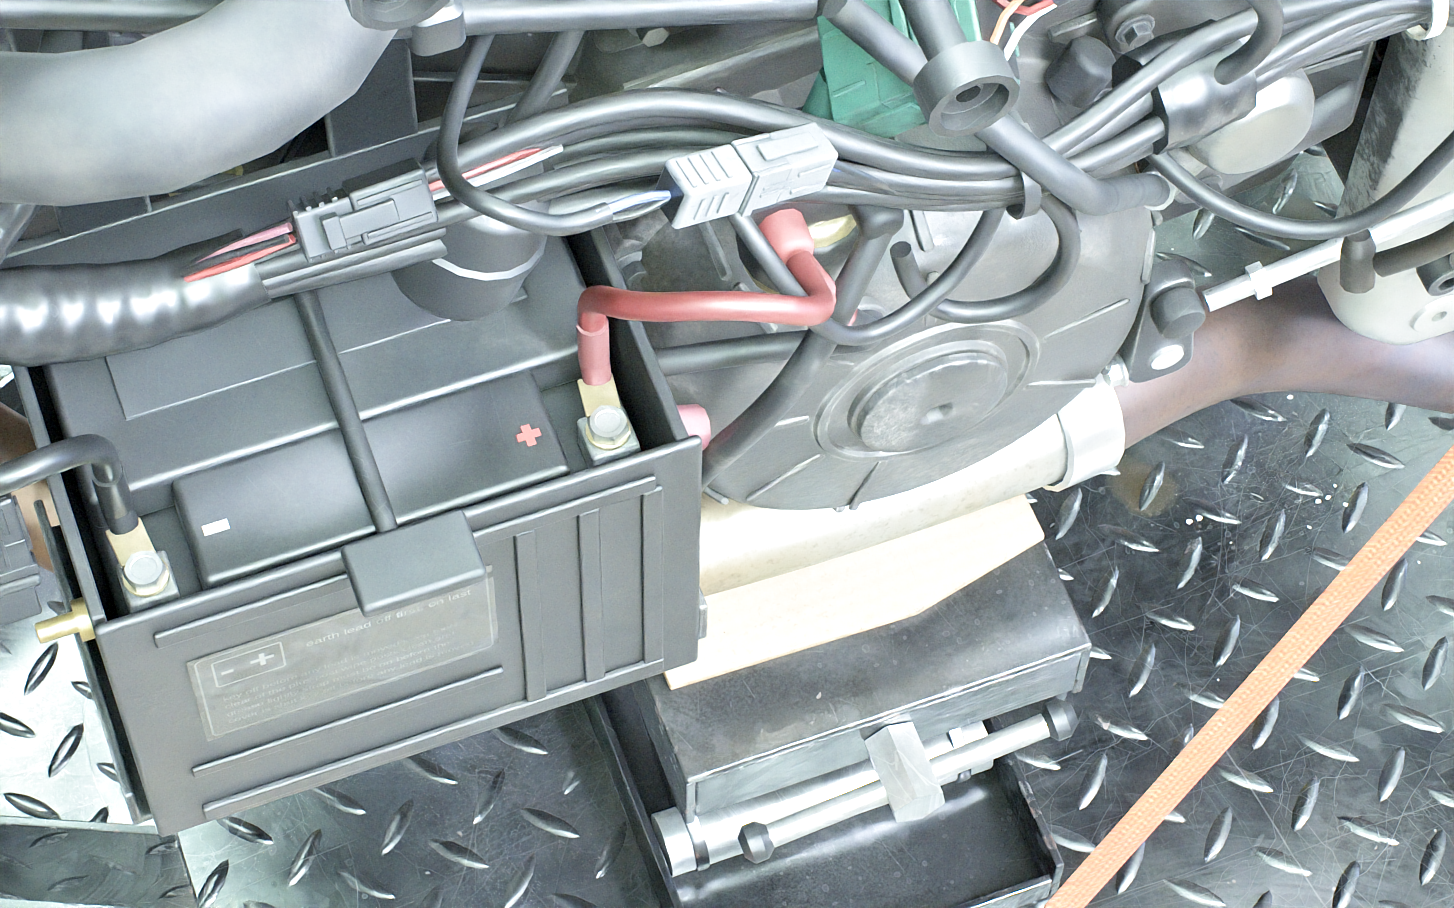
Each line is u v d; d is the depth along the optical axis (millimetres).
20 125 754
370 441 963
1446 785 1496
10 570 906
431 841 1476
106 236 950
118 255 960
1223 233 1631
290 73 759
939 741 1466
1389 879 1475
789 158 878
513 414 968
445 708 1014
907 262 969
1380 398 1351
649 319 913
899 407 1097
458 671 997
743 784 1296
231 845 1475
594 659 1018
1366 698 1515
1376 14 958
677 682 1290
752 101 898
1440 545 1552
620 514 952
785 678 1296
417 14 729
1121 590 1539
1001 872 1468
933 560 1316
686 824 1443
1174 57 932
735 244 1056
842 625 1302
